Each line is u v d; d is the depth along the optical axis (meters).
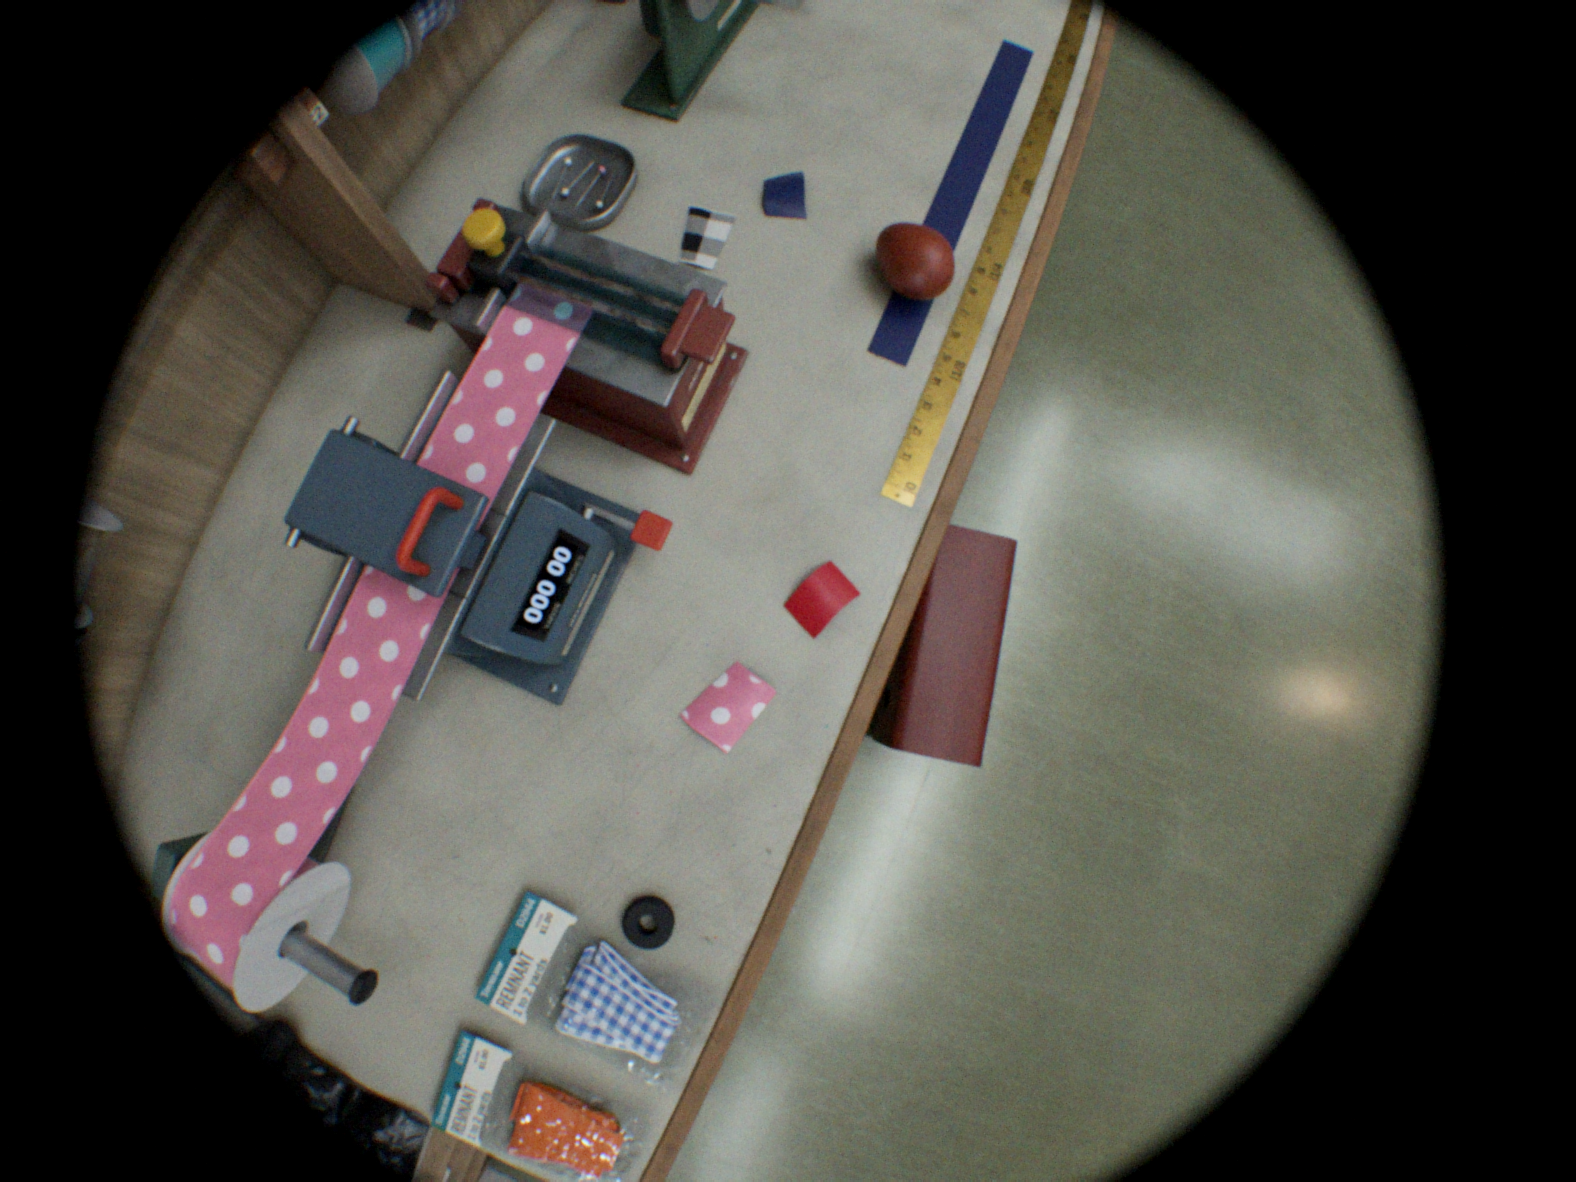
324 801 0.349
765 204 0.534
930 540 0.499
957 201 0.544
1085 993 1.284
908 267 0.480
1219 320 1.516
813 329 0.523
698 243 0.528
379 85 0.340
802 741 0.476
